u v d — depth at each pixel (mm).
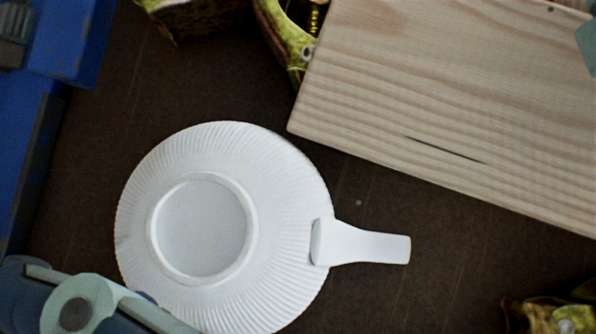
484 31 218
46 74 282
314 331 274
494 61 217
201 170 206
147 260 205
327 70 224
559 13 215
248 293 201
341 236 222
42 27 283
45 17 284
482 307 268
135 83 300
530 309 226
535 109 215
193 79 297
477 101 218
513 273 268
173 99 297
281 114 290
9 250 278
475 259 271
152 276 205
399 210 277
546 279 266
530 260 268
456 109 219
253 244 197
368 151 222
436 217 275
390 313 272
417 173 220
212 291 200
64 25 282
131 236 210
